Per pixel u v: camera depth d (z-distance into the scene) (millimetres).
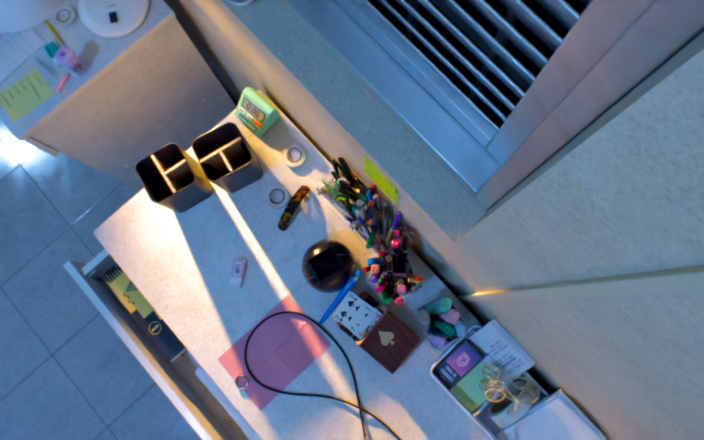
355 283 954
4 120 1023
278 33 728
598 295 373
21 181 1789
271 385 922
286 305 948
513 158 490
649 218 258
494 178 568
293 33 727
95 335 1689
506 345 842
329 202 888
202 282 958
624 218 278
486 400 875
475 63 1866
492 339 851
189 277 960
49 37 1055
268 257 965
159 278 961
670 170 218
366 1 626
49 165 1798
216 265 964
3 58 1044
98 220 1760
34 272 1730
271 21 731
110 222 982
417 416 910
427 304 901
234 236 973
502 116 561
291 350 933
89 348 1681
